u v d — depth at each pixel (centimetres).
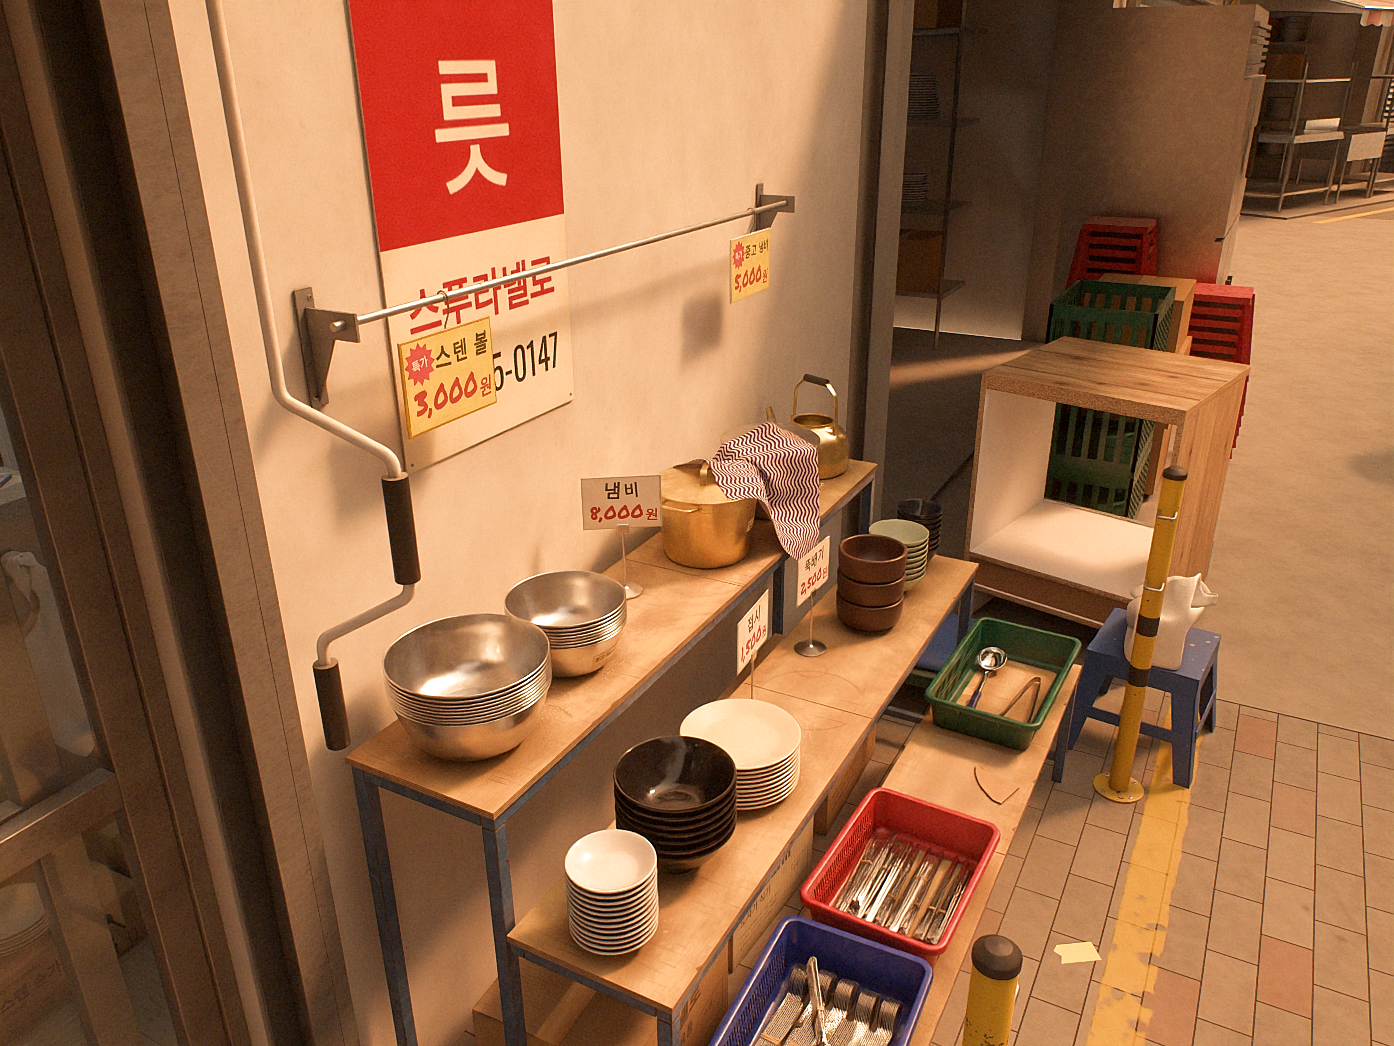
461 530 179.4
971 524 343.4
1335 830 260.7
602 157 195.5
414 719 151.6
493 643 170.4
